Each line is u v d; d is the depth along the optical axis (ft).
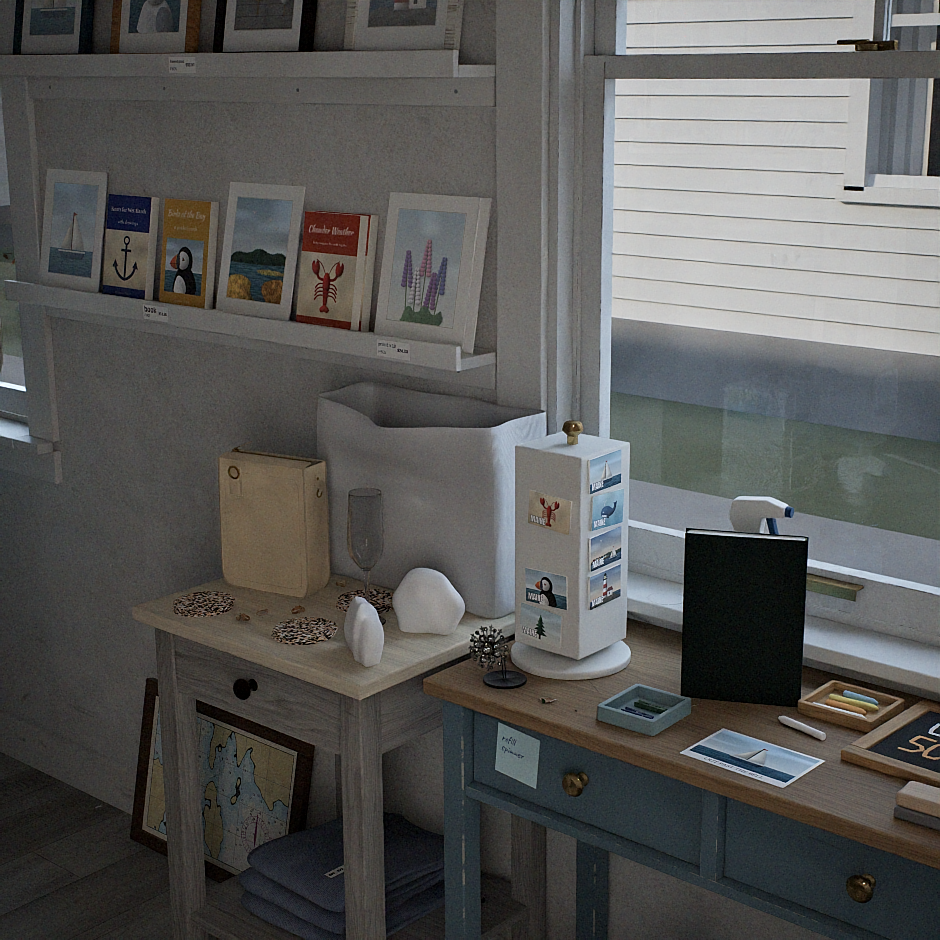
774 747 6.661
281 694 7.908
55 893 10.674
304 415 9.686
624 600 7.612
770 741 6.726
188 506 10.642
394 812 9.859
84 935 10.158
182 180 10.012
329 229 9.012
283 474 8.419
